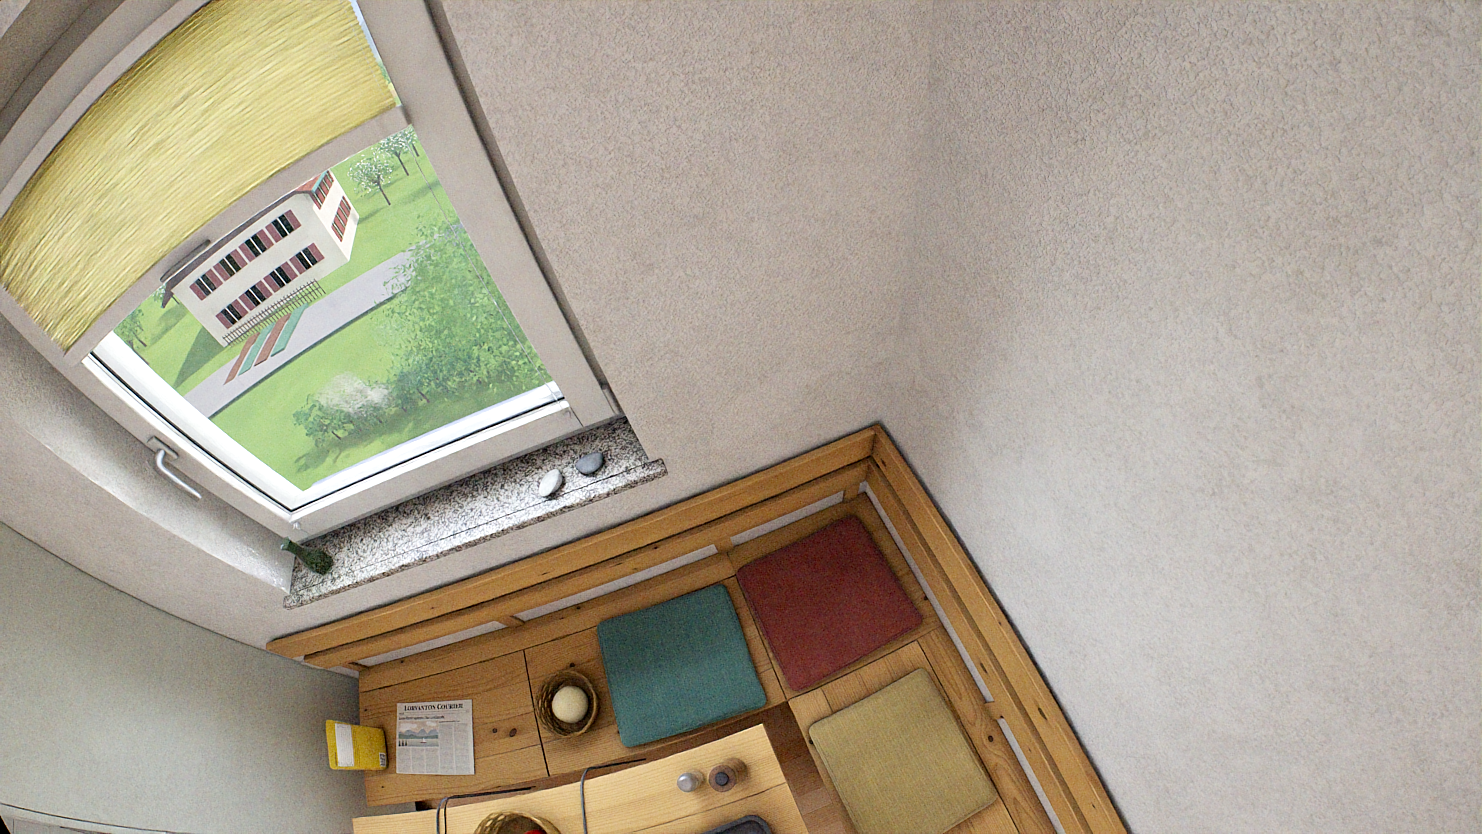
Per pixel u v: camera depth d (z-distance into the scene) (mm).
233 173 341
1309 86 144
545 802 734
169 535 510
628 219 539
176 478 513
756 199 583
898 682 1057
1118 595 504
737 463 1042
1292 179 187
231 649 784
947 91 500
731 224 598
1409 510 144
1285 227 207
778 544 1369
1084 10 280
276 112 327
